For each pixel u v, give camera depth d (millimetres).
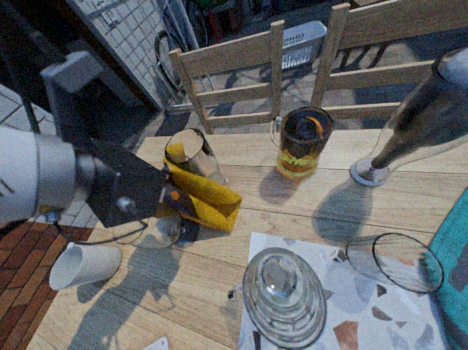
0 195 97
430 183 287
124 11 1493
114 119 2301
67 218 1163
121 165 141
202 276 315
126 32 1522
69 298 370
